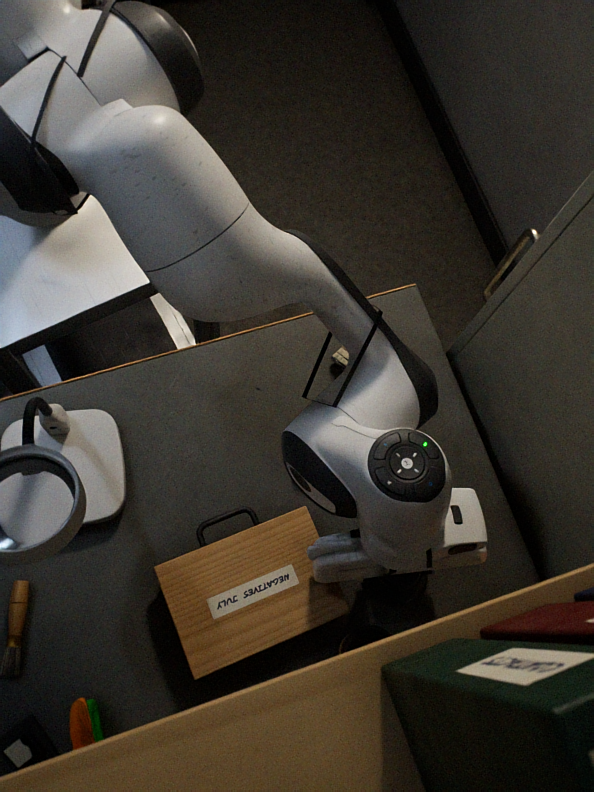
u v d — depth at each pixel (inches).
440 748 15.35
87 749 18.15
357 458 26.72
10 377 47.37
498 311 36.85
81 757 18.08
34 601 36.14
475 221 85.09
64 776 17.93
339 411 28.72
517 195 75.93
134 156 22.36
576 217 28.59
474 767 13.24
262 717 18.65
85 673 35.36
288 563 35.86
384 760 18.57
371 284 82.00
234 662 34.36
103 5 25.33
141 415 39.30
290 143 86.63
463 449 40.08
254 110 87.61
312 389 40.45
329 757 18.50
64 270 45.03
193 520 37.88
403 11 88.04
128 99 24.53
